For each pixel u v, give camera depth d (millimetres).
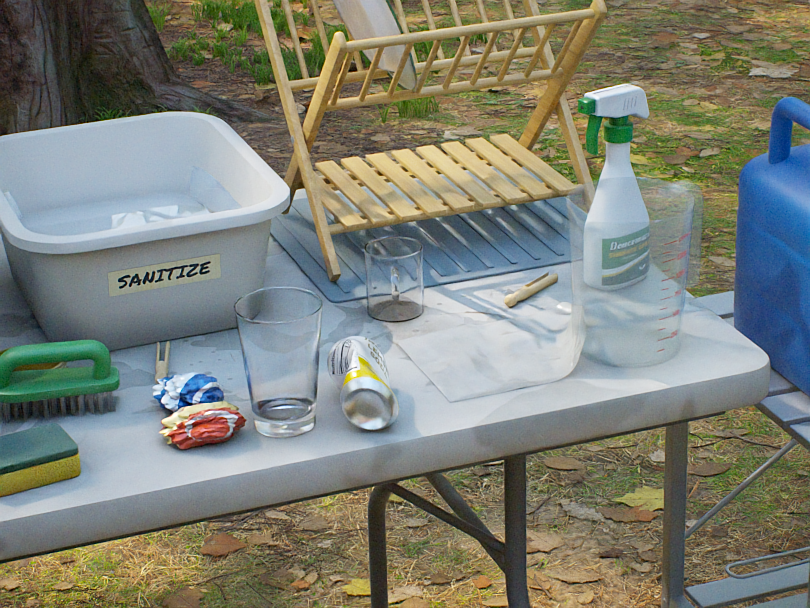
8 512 1973
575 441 2163
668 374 2204
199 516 2035
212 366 2254
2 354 2140
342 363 2140
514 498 2382
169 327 2306
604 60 5678
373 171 2598
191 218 2243
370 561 2957
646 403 2175
